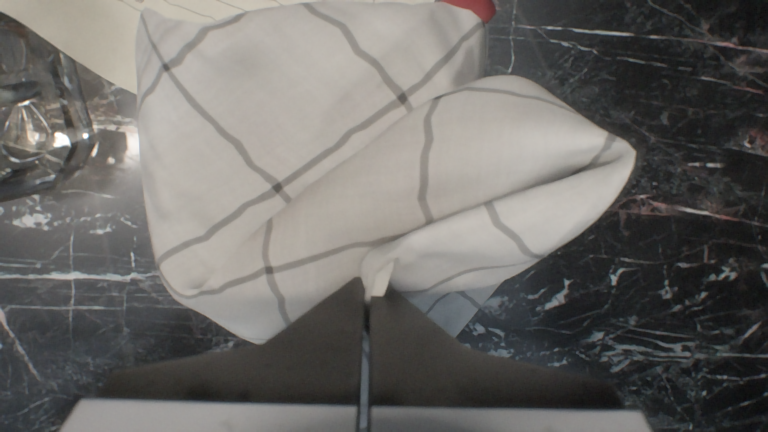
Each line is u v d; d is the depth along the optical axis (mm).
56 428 244
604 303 254
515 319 252
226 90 135
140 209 237
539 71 242
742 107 249
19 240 236
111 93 232
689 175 251
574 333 255
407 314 109
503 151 122
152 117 141
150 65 140
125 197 237
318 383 80
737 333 260
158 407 71
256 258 136
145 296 241
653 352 258
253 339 175
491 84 135
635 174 249
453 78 144
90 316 241
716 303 258
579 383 82
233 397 77
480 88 134
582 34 242
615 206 250
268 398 77
